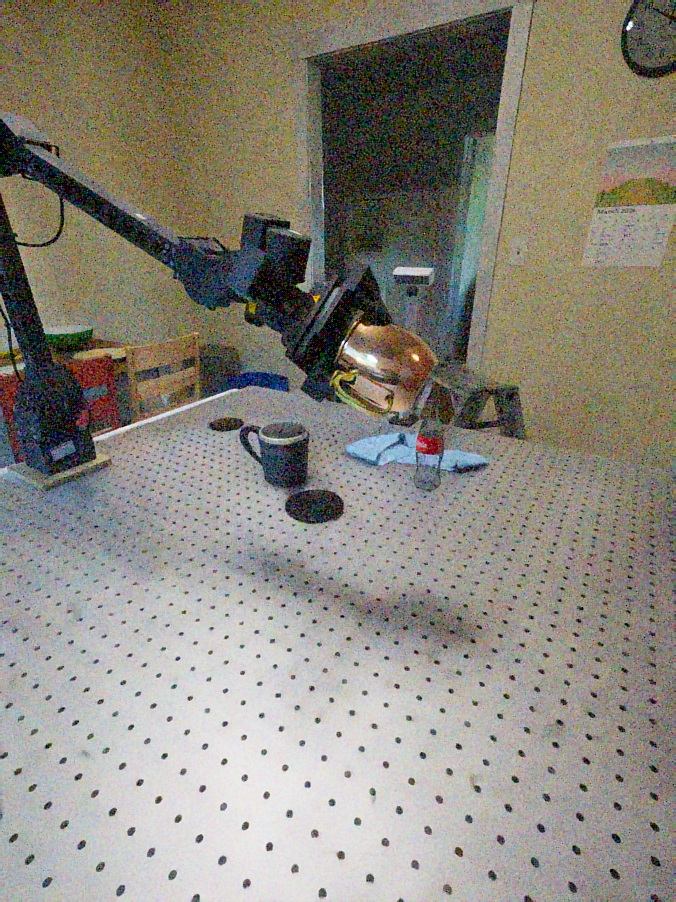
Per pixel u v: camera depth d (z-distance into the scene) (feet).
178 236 1.818
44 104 7.116
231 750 1.358
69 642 1.732
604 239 6.076
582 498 2.666
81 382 4.804
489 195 6.533
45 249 7.536
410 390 1.550
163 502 2.644
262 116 7.937
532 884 1.083
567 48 5.596
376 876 1.094
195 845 1.151
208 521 2.461
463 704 1.487
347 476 2.926
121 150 8.241
